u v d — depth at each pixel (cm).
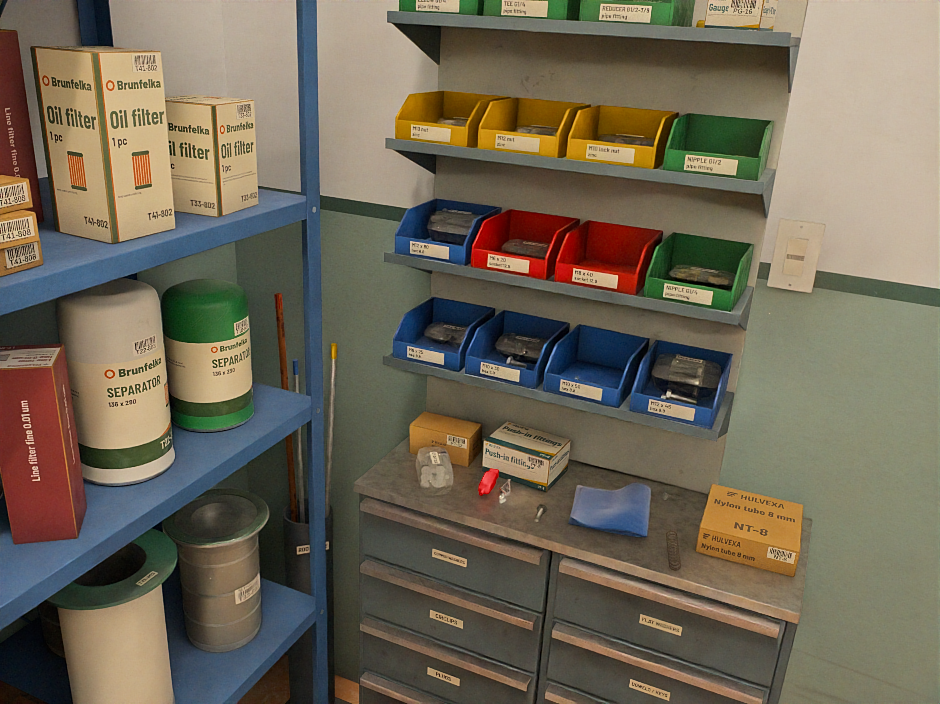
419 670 167.0
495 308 165.7
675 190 143.8
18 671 144.1
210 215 119.6
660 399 138.1
